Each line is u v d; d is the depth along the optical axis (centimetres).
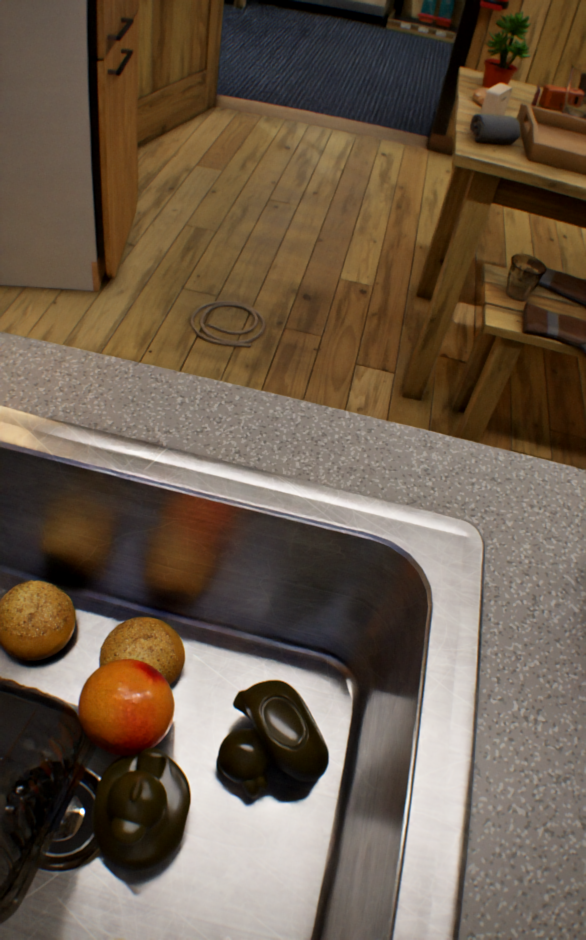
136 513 54.8
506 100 155.1
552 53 277.4
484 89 165.8
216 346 204.5
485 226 277.5
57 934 44.8
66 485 54.2
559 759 41.6
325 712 59.5
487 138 144.4
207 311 214.0
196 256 235.0
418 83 393.1
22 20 151.2
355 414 59.9
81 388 57.8
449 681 44.2
